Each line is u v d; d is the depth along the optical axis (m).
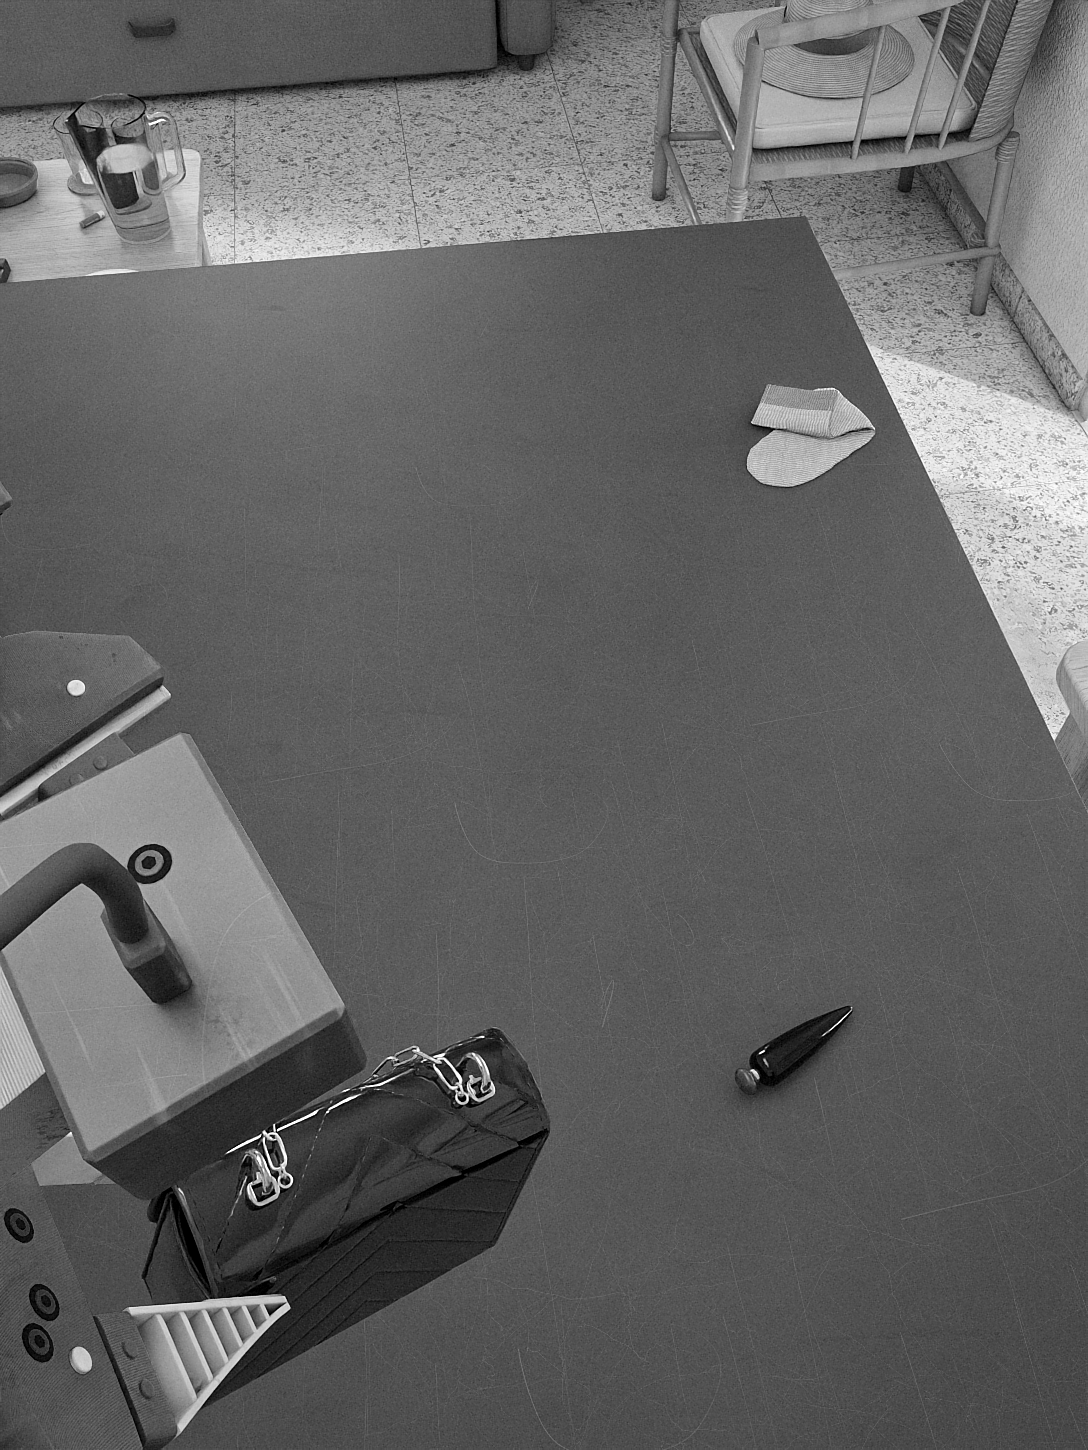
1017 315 2.493
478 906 0.829
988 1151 0.729
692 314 1.219
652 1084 0.755
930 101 2.204
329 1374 0.661
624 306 1.227
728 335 1.198
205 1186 0.356
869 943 0.810
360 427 1.121
